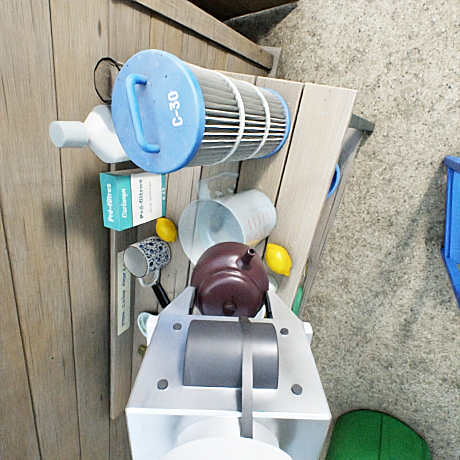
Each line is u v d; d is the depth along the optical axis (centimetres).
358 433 143.2
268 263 60.7
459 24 98.2
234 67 105.6
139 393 15.6
